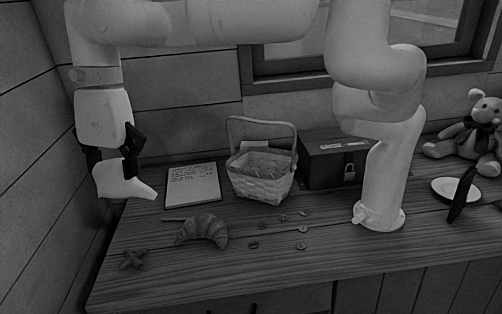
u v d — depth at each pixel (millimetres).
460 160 984
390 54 374
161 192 939
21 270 667
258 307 714
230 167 815
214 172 995
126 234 785
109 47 497
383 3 394
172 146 1075
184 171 1013
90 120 529
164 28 504
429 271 727
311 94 1042
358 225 758
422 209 793
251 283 633
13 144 688
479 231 715
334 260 669
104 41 449
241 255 699
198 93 993
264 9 351
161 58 926
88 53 482
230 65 962
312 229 757
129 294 628
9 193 659
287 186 841
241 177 817
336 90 568
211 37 402
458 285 770
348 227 754
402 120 551
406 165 661
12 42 725
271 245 720
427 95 1099
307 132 956
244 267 669
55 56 887
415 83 434
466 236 704
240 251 710
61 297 799
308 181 892
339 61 384
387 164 658
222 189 931
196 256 705
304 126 1100
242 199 881
